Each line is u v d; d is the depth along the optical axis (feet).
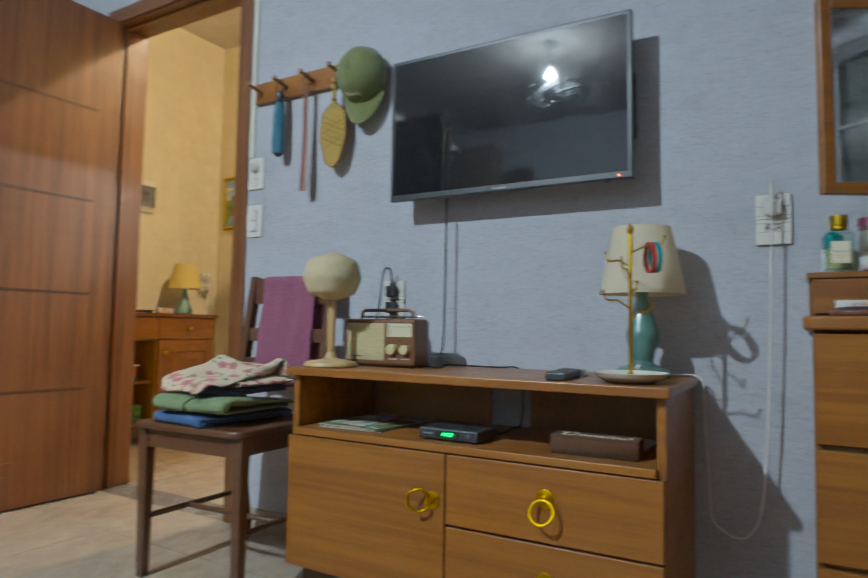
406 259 6.716
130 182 9.721
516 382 4.617
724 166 5.204
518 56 5.811
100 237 9.143
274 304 7.188
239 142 8.054
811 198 4.875
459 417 6.222
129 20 9.486
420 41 6.801
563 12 5.999
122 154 9.571
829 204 4.812
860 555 3.374
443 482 4.890
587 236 5.748
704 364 5.187
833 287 4.211
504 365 6.077
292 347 6.900
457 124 6.091
